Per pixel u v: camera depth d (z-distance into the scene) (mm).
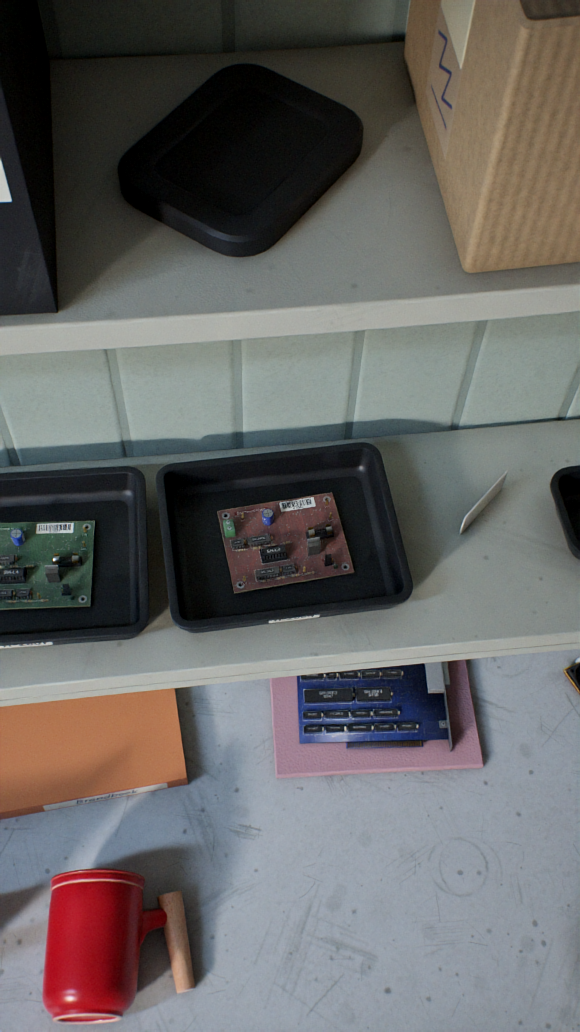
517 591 882
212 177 560
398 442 958
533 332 875
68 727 1136
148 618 829
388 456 950
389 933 1057
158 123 578
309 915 1064
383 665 875
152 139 570
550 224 520
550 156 486
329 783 1133
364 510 915
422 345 872
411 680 1179
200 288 534
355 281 538
